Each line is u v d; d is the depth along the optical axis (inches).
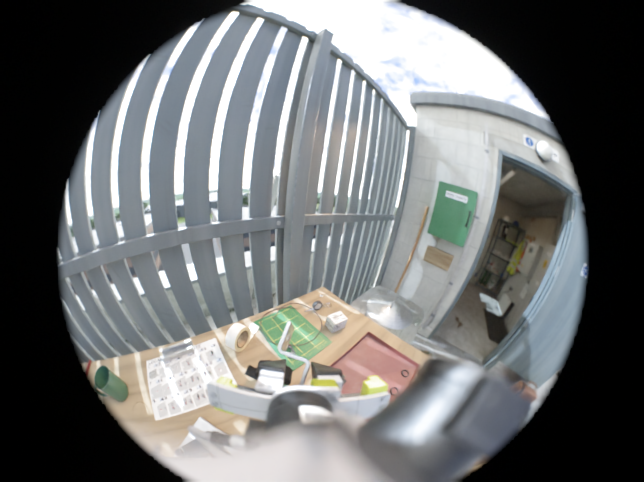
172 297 36.55
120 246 7.24
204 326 20.29
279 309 22.72
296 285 27.98
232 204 17.90
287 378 11.02
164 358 8.97
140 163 6.79
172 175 10.61
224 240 19.00
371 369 14.81
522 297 41.85
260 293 27.14
